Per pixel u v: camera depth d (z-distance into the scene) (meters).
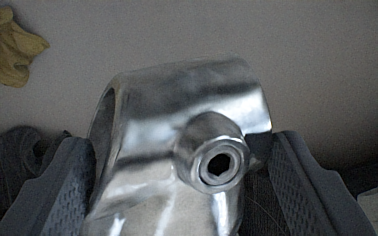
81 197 0.119
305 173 0.106
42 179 0.104
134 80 0.125
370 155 0.305
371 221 0.208
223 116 0.124
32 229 0.083
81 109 0.335
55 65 0.302
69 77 0.309
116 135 0.114
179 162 0.117
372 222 0.207
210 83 0.127
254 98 0.129
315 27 0.233
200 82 0.127
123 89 0.122
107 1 0.250
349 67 0.249
